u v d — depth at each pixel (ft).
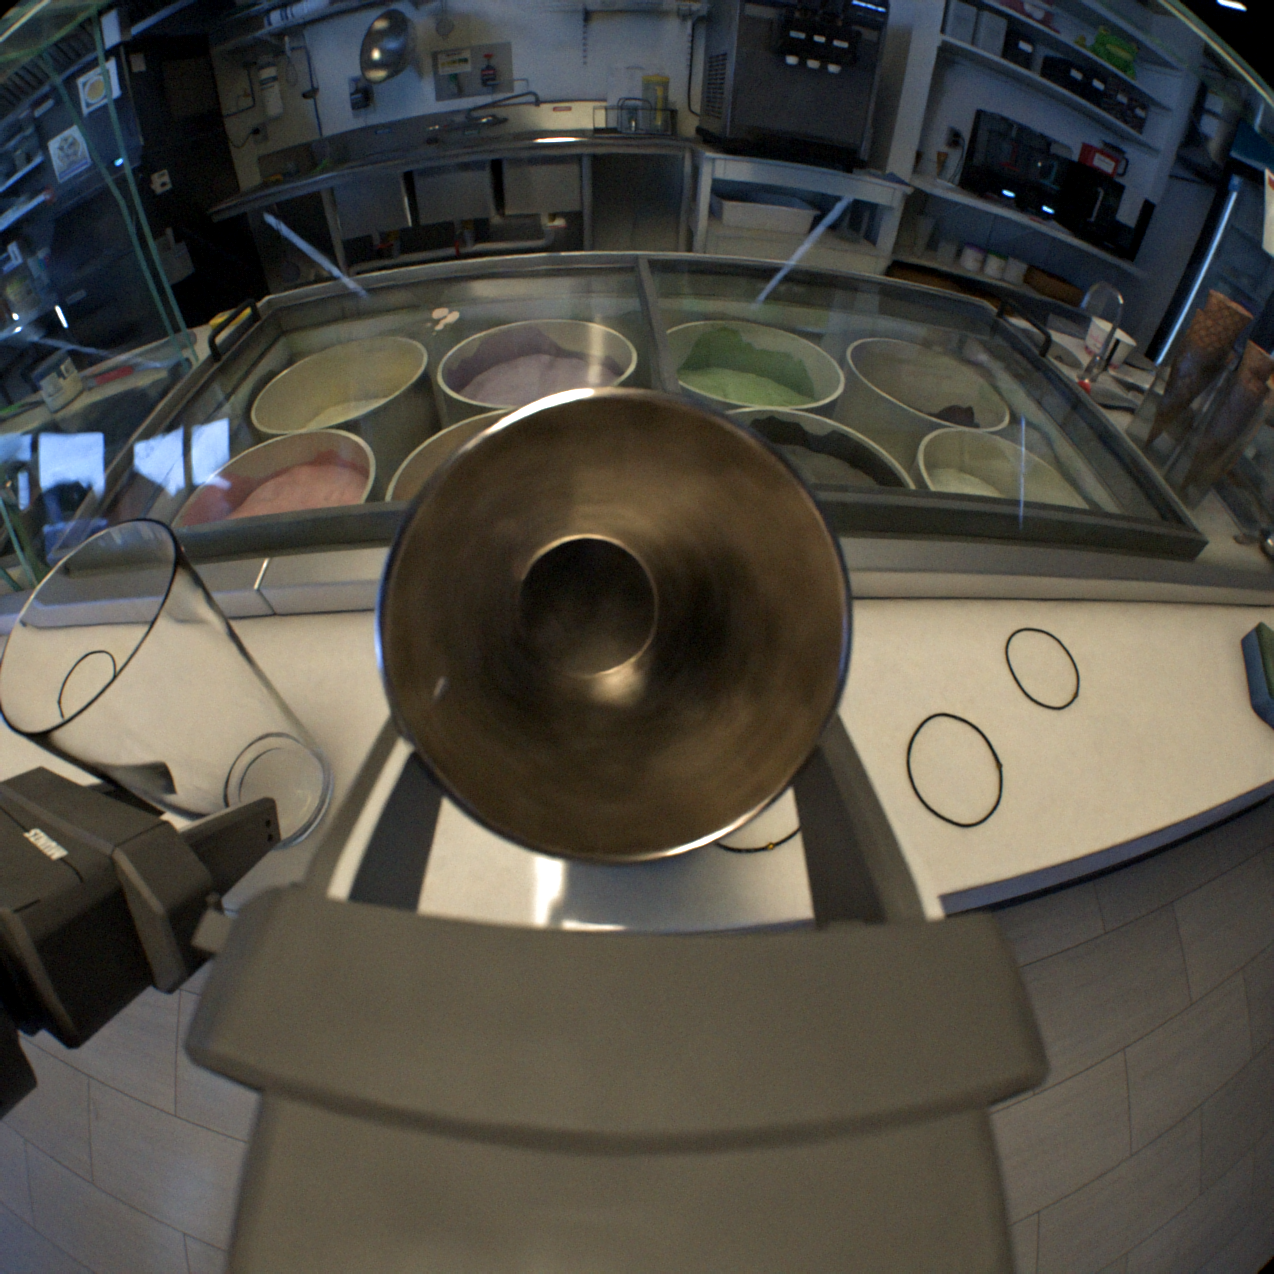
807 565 0.360
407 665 0.323
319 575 0.974
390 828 0.275
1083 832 0.790
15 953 0.231
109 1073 2.137
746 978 0.170
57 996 0.244
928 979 0.166
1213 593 1.097
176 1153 1.935
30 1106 1.676
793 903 0.753
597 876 0.776
